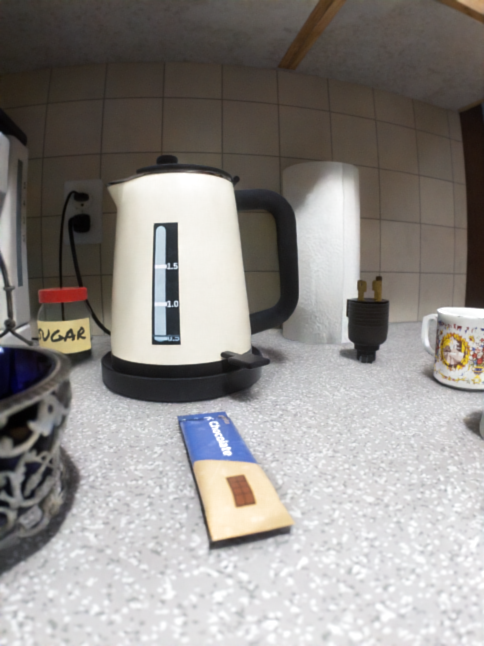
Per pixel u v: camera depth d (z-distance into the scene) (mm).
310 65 557
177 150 575
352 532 141
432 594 96
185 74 554
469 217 715
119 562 123
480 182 710
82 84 523
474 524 130
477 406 265
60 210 552
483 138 697
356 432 242
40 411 118
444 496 156
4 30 361
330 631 89
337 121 618
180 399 305
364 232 661
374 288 433
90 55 489
